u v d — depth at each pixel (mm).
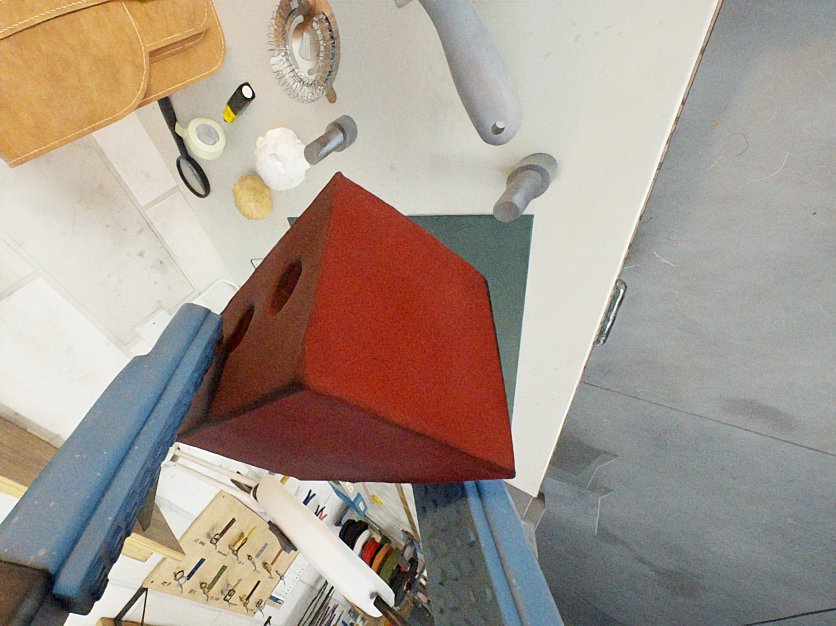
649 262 880
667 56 180
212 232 748
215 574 1128
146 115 589
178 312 74
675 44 175
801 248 690
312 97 342
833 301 711
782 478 1031
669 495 1378
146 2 283
